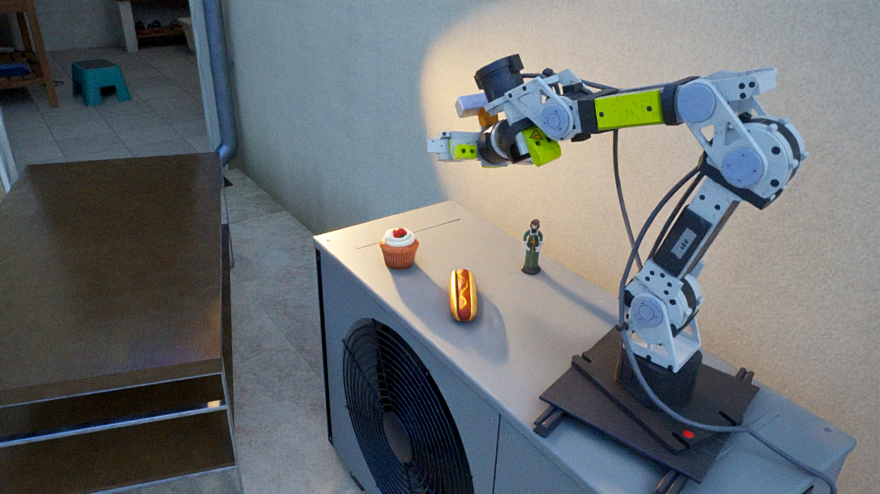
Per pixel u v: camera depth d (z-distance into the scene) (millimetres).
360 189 2268
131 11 5495
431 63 1736
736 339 1178
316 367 1964
